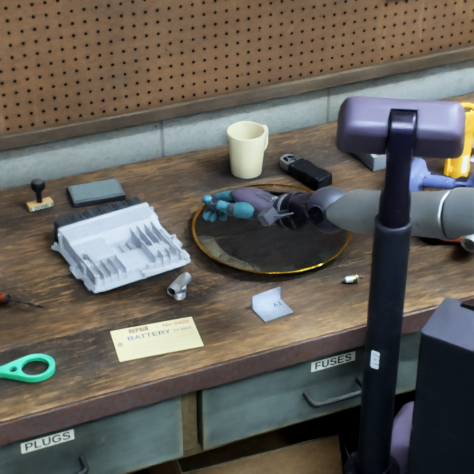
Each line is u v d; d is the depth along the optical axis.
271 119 2.702
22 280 2.249
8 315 2.162
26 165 2.518
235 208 2.033
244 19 2.521
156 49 2.477
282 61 2.613
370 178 2.558
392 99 1.586
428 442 1.725
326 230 1.932
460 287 2.234
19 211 2.447
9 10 2.311
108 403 1.995
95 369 2.037
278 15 2.549
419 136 1.573
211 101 2.583
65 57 2.406
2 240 2.359
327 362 2.183
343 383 2.230
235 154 2.523
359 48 2.675
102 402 1.988
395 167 1.594
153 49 2.474
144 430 2.093
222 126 2.660
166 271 2.275
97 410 1.993
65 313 2.167
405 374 2.284
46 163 2.534
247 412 2.171
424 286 2.236
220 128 2.661
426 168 2.467
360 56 2.688
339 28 2.627
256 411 2.178
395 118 1.566
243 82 2.602
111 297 2.206
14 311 2.172
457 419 1.675
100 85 2.469
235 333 2.118
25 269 2.278
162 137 2.613
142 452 2.119
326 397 2.232
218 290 2.225
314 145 2.676
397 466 1.933
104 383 2.008
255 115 2.679
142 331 2.118
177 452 2.153
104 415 2.005
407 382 2.298
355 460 1.925
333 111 2.759
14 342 2.099
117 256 2.252
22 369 2.038
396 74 2.774
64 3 2.346
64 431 2.020
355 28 2.643
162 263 2.266
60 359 2.059
